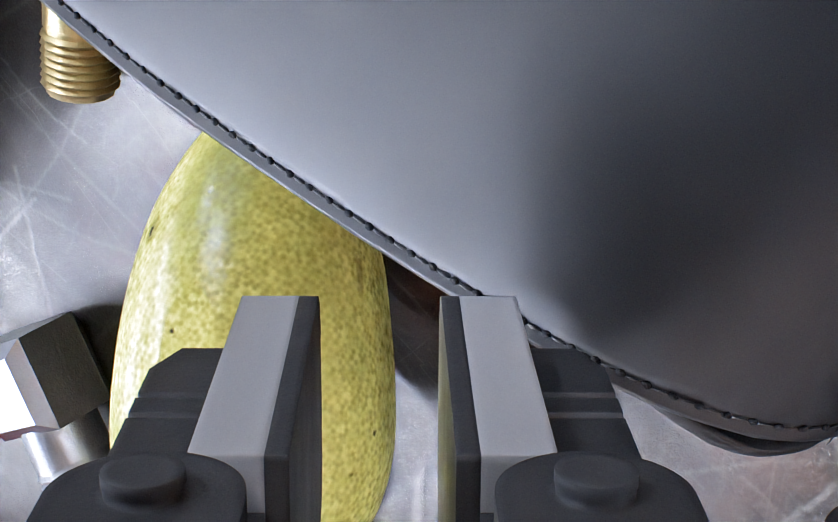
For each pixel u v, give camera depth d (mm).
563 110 124
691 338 126
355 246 245
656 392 130
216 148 246
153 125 296
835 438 230
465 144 130
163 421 104
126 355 241
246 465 89
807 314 123
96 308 329
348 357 238
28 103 317
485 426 94
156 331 235
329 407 234
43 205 327
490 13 125
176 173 251
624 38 119
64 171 318
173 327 234
